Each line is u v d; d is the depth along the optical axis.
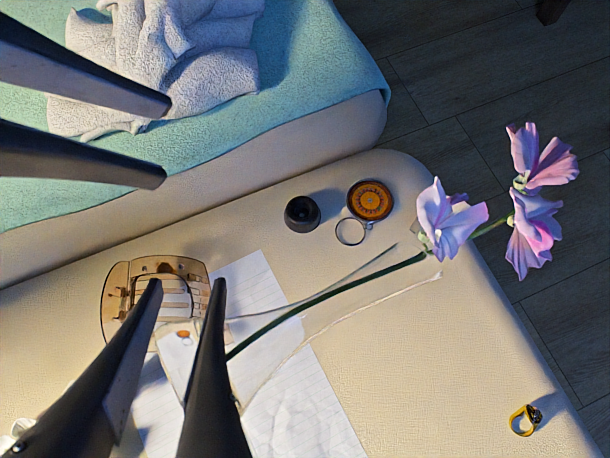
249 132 0.532
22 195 0.496
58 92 0.152
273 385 0.436
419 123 1.282
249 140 0.532
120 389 0.151
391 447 0.420
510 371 0.447
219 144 0.525
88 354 0.443
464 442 0.423
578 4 1.460
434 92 1.322
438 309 0.467
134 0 0.489
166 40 0.490
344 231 0.496
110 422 0.144
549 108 1.312
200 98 0.517
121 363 0.153
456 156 1.247
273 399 0.432
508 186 1.218
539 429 0.429
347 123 0.548
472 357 0.451
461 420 0.430
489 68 1.359
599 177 1.234
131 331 0.167
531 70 1.360
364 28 1.402
